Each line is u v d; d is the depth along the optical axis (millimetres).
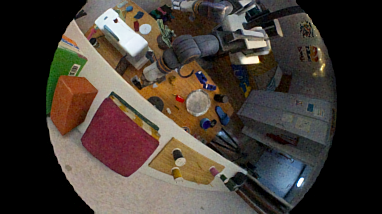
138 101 202
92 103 156
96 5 237
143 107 208
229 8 247
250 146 2802
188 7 268
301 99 1068
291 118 1110
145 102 208
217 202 302
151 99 706
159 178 255
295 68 1734
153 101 711
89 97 131
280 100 1455
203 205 244
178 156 212
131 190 148
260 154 3441
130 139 152
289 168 2143
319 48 650
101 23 263
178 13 1281
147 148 169
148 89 699
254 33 325
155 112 221
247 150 2775
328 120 444
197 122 913
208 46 235
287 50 1604
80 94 96
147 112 214
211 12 241
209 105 903
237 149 983
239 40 286
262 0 1034
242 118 2127
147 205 136
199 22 1455
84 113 135
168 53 239
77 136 127
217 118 999
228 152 2347
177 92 791
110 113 132
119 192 118
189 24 1399
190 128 895
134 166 161
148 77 275
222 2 231
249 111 1951
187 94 827
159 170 237
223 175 356
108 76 164
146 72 268
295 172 1801
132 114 180
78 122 119
